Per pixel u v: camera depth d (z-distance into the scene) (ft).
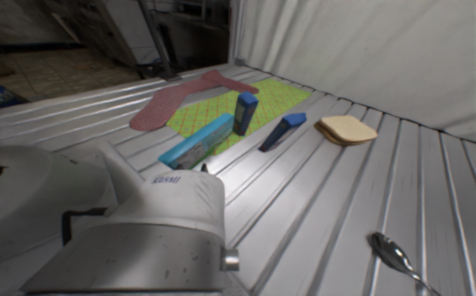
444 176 0.819
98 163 0.614
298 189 0.674
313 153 0.858
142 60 3.721
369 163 0.838
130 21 3.002
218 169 0.713
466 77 0.914
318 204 0.631
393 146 0.973
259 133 0.941
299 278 0.451
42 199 0.341
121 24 2.948
